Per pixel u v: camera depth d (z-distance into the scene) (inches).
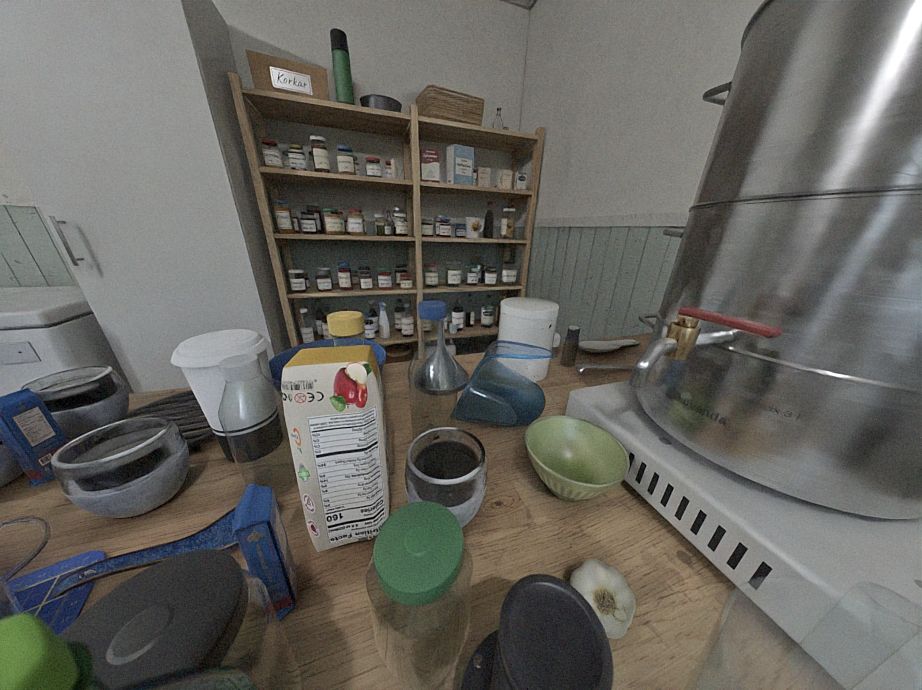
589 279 55.78
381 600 9.74
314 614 9.35
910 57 6.52
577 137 55.10
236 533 7.66
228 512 11.78
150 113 39.00
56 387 16.26
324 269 63.70
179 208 43.49
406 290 66.35
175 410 18.04
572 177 57.40
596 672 4.51
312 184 63.47
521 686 4.34
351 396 8.94
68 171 38.58
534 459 12.59
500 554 11.23
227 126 45.83
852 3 7.11
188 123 40.49
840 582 7.99
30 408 12.98
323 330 65.42
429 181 60.96
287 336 66.02
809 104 7.90
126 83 37.39
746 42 10.11
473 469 11.52
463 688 6.72
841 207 7.63
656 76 40.24
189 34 37.57
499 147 70.38
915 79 6.52
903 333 7.45
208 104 40.45
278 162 51.91
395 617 9.33
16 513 12.27
